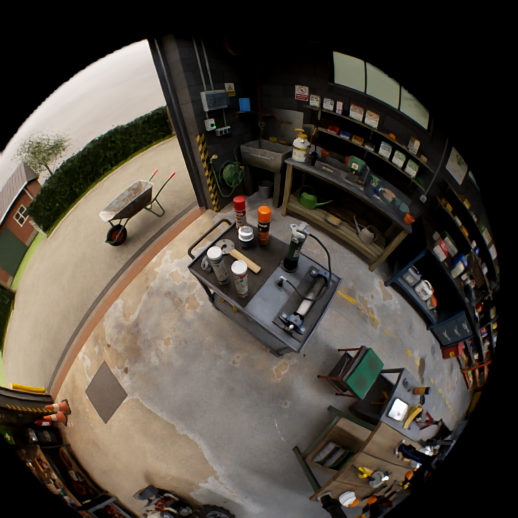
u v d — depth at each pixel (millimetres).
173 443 1163
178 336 1614
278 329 760
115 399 1373
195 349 1546
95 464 894
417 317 1281
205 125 1107
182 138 1325
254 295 839
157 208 2531
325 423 1100
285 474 909
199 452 1114
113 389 1423
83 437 1095
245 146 1555
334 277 826
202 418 1271
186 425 1247
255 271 863
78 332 1766
